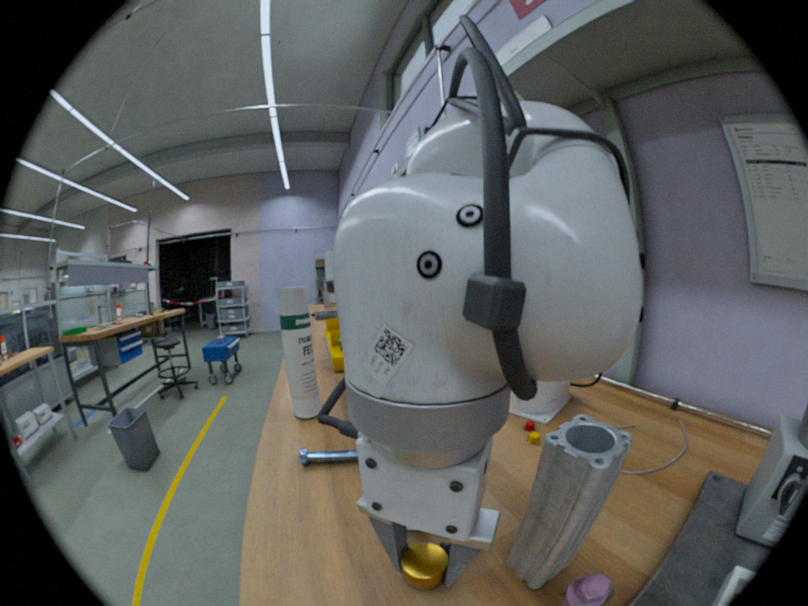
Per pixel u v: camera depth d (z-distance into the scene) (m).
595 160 0.063
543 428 0.368
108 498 0.453
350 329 0.094
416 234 0.075
